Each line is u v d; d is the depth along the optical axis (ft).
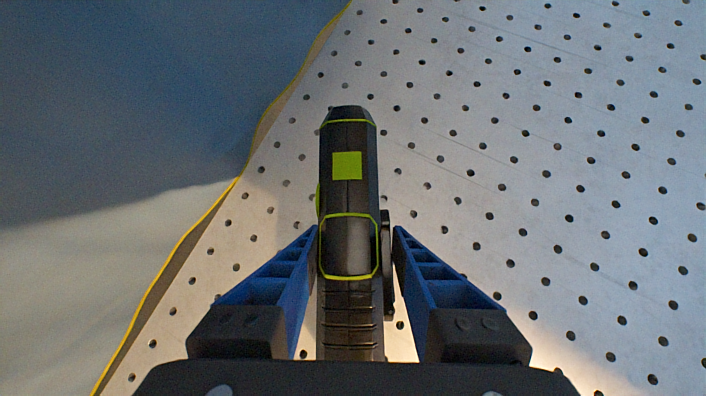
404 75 0.672
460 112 0.637
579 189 0.589
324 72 0.691
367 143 0.450
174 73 0.387
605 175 0.578
